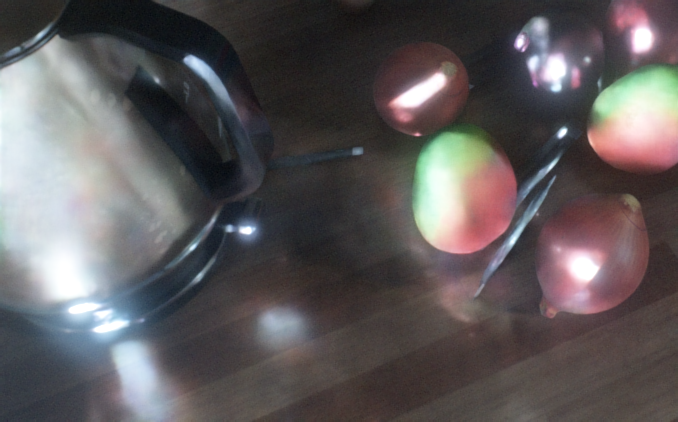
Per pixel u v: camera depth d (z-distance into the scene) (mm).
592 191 701
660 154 668
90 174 550
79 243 562
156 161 579
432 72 698
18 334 660
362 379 615
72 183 547
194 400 615
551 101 728
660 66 662
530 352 618
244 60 830
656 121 656
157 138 580
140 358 639
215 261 669
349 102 784
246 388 618
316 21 856
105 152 553
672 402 587
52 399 624
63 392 627
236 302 663
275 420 601
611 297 595
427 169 630
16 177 535
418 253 677
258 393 614
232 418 604
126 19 523
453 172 626
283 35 847
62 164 540
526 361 614
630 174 709
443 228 633
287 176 736
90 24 519
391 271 669
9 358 648
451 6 855
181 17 540
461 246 642
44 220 550
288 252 688
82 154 545
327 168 738
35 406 622
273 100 793
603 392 595
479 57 799
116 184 562
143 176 573
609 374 603
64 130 536
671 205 687
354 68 811
